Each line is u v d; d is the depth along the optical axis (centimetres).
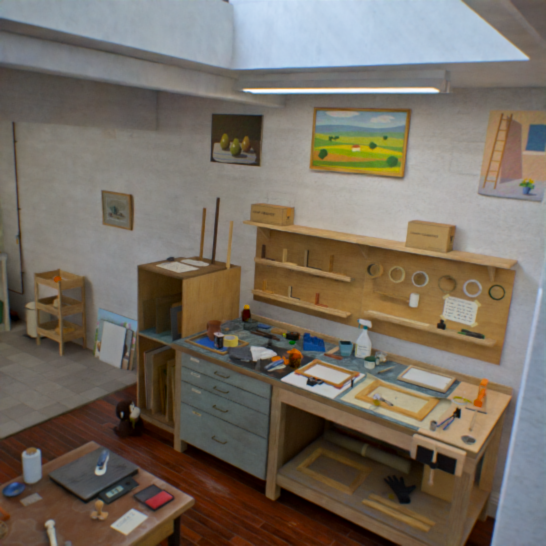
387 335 366.0
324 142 368.1
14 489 226.9
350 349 365.4
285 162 392.8
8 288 652.9
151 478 240.3
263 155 403.1
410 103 332.7
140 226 495.8
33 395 464.0
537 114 291.6
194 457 388.3
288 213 385.0
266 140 399.3
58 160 552.0
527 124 295.2
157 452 391.7
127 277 518.8
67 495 225.8
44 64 232.6
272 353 361.0
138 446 397.8
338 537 317.6
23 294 635.0
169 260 423.0
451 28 217.1
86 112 404.2
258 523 325.2
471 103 312.2
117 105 425.7
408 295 352.4
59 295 533.2
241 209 423.7
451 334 329.5
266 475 349.3
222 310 420.8
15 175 596.1
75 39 228.5
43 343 577.6
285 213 382.3
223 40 274.8
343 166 362.7
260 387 334.9
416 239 326.9
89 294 559.0
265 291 415.3
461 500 271.4
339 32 245.1
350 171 359.7
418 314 350.5
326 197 377.8
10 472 358.9
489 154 309.1
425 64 229.4
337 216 375.3
